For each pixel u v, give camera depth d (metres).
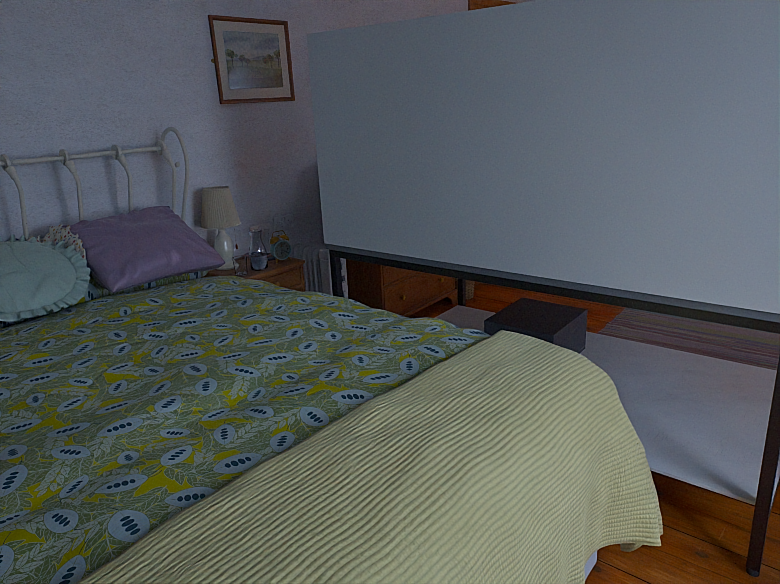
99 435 1.292
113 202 2.720
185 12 2.841
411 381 1.425
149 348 1.740
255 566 0.907
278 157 3.404
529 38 1.777
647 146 1.655
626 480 1.539
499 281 2.087
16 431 1.362
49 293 2.088
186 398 1.420
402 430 1.235
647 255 1.734
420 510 1.041
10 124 2.366
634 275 1.773
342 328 1.856
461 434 1.231
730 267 1.610
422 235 2.224
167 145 2.875
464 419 1.277
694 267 1.665
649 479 1.580
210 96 3.010
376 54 2.132
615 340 2.931
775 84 1.445
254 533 0.965
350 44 2.192
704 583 1.803
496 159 1.949
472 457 1.172
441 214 2.144
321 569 0.909
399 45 2.062
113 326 1.908
